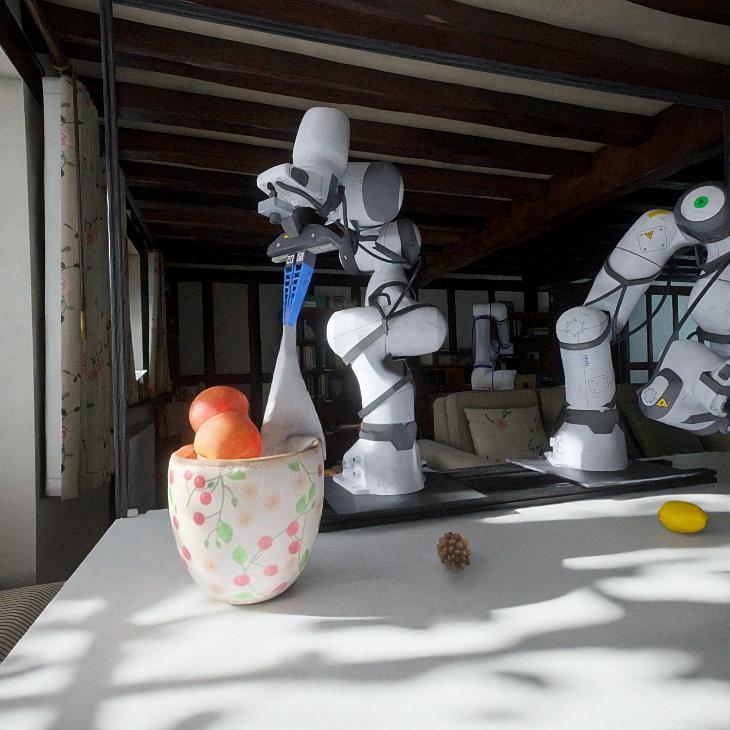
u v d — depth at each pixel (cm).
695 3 133.9
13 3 131.0
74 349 134.3
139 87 175.1
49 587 126.5
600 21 151.0
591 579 61.6
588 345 103.6
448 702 39.9
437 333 93.3
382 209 78.2
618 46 159.3
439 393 483.5
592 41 156.0
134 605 58.4
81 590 63.1
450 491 92.9
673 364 97.1
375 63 166.2
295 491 54.8
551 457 119.5
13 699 42.5
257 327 453.3
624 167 224.3
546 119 192.8
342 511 81.8
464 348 511.5
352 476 100.3
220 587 54.2
